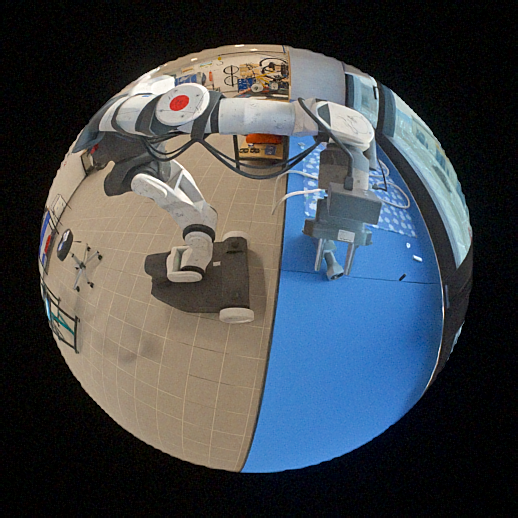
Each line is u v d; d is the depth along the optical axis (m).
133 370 1.013
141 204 1.874
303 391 0.250
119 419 0.598
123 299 1.311
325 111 0.196
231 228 1.626
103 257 1.532
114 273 1.436
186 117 0.190
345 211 0.214
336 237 0.300
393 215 0.433
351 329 0.299
